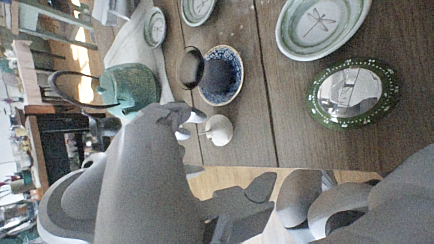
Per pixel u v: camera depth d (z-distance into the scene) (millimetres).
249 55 277
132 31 503
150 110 131
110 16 443
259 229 105
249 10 268
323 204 283
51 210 117
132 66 393
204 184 1543
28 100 3501
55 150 1544
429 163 74
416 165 77
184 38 368
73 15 1765
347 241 63
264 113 273
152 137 87
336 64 185
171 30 393
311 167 238
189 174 223
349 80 144
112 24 458
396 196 75
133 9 485
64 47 4062
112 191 61
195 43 350
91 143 1803
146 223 57
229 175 1343
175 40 388
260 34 261
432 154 78
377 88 160
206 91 327
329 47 197
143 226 56
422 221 58
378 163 195
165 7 396
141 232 55
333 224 245
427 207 62
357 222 73
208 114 350
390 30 178
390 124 185
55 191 124
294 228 350
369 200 91
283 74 247
